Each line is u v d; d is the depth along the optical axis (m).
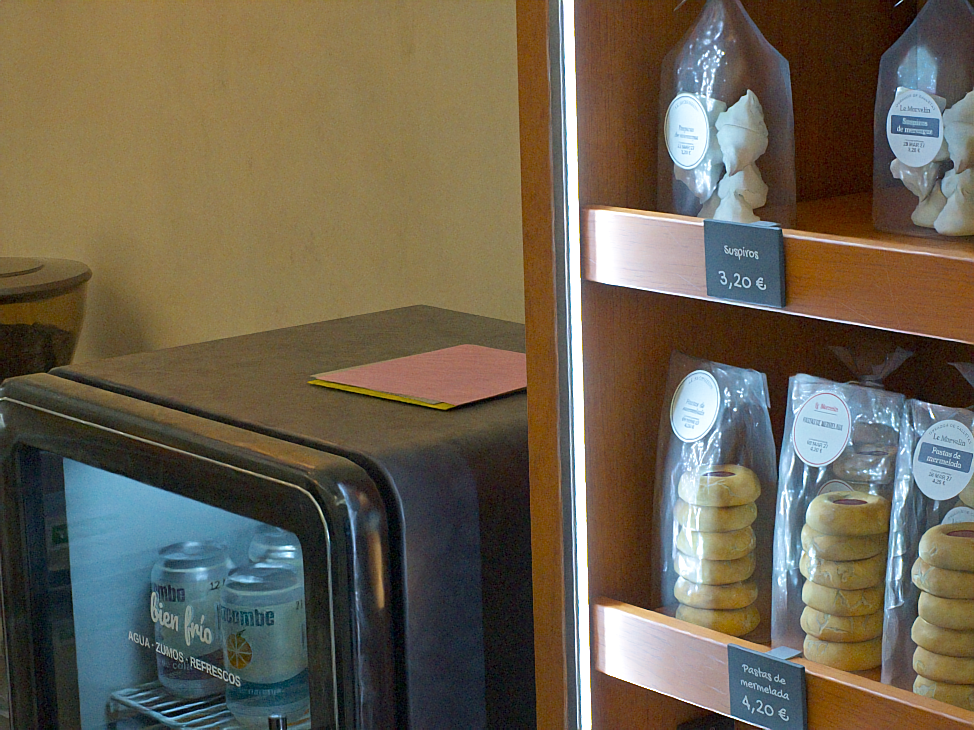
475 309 2.123
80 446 1.756
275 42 2.298
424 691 1.573
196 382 1.791
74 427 1.758
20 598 1.867
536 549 1.541
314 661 1.559
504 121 2.053
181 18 2.418
